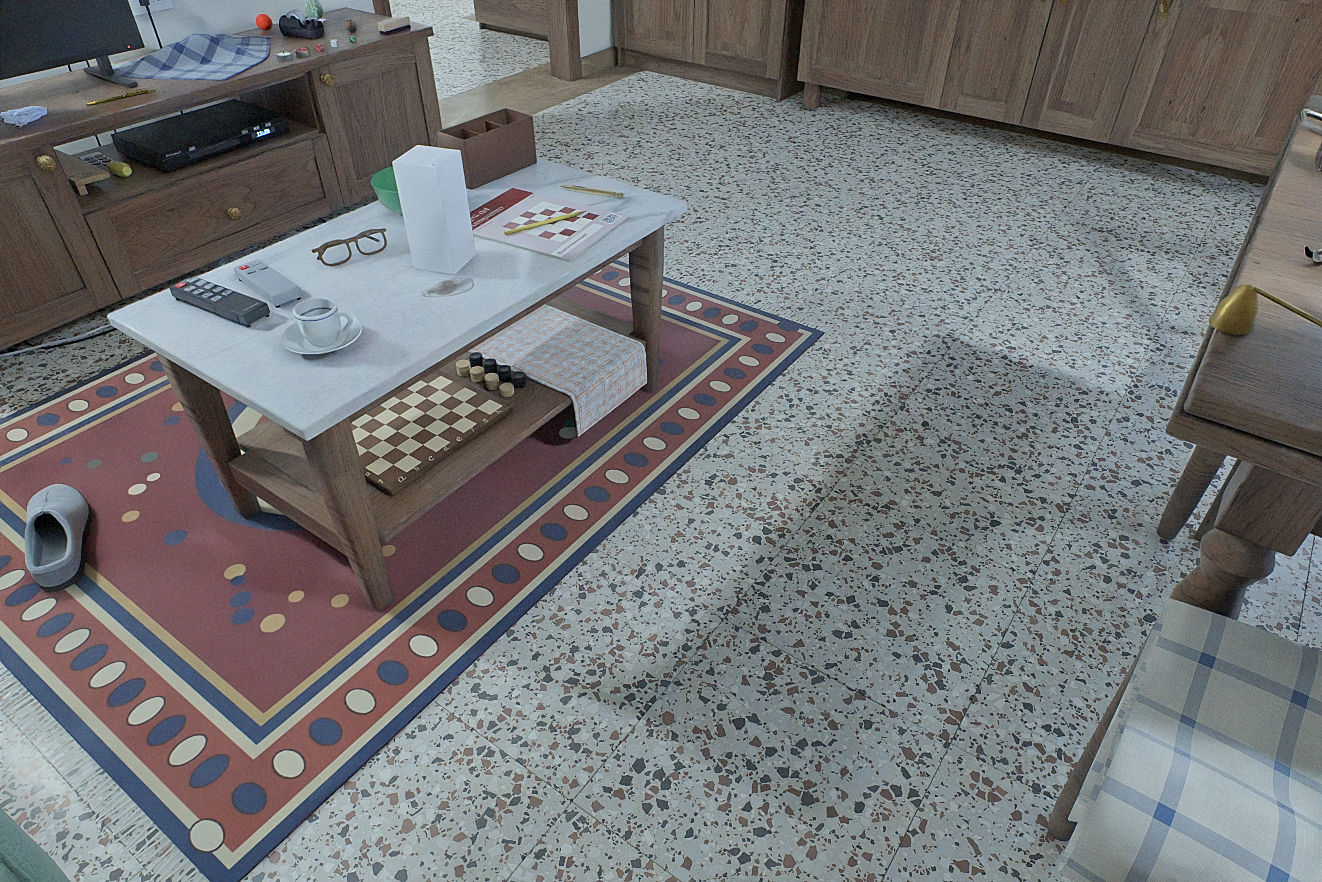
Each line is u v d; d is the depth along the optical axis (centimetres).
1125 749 62.5
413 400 162.7
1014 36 283.3
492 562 152.5
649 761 123.3
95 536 157.2
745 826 115.9
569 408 188.1
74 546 148.9
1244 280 78.4
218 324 130.6
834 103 351.8
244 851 112.5
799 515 162.9
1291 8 239.1
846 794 119.5
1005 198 278.1
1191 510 152.6
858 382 197.1
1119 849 59.1
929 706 130.5
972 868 111.7
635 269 173.1
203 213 218.2
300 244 151.6
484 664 136.2
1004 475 172.1
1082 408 189.6
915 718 128.9
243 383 118.5
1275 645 73.5
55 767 122.1
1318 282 78.1
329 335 123.3
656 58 380.0
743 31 343.8
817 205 273.3
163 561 152.5
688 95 359.2
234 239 227.0
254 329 129.5
